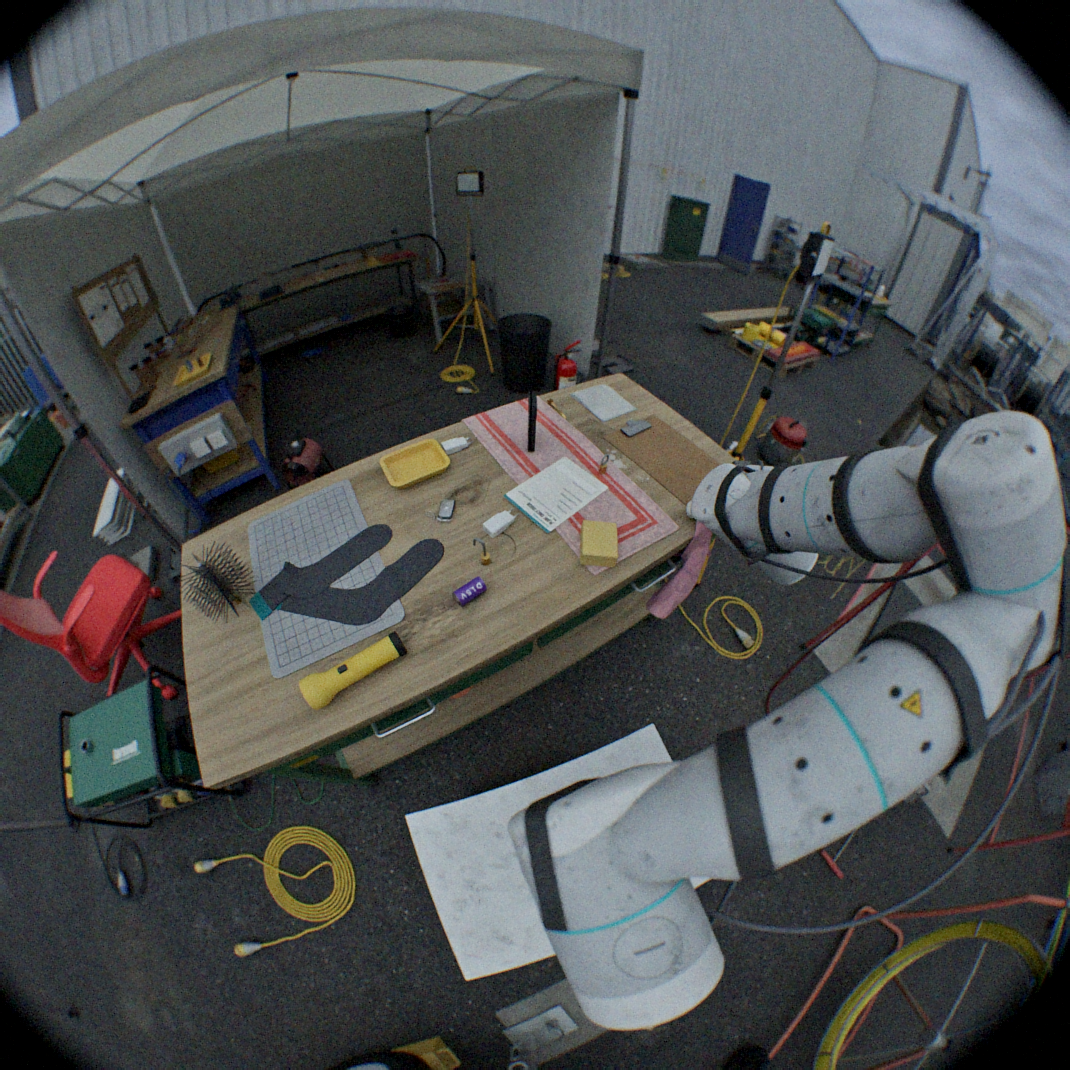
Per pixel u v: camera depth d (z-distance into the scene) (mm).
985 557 129
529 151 1895
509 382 2696
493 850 498
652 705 1411
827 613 1619
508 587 756
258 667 634
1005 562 116
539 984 756
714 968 141
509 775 1259
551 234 2223
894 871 778
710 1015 591
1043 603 97
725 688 1433
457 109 2225
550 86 1454
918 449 188
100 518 1823
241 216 2429
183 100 459
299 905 878
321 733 569
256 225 2585
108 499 1921
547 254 2372
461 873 472
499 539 827
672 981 133
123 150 904
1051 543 89
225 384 1547
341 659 656
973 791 858
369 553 797
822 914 764
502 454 987
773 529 384
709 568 1808
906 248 4806
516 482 926
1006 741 939
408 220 3391
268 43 454
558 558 797
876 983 385
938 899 590
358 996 677
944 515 157
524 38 774
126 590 1174
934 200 2692
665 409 1141
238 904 828
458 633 696
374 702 610
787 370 3080
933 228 3891
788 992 575
